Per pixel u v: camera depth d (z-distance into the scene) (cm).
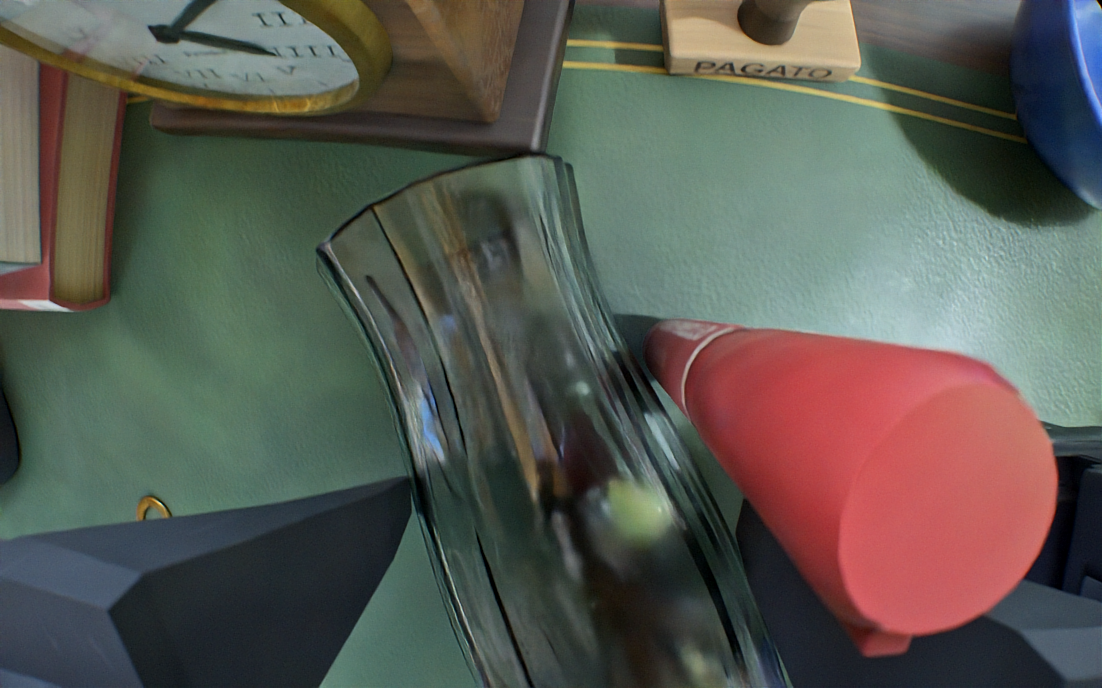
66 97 14.2
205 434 17.6
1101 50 12.2
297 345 16.8
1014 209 13.9
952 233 14.3
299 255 16.6
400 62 10.2
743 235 15.1
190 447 17.7
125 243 17.4
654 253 15.4
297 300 16.7
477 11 10.1
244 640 6.0
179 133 16.1
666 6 13.1
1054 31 9.4
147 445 18.0
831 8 12.5
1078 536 8.3
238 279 16.9
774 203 14.9
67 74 14.1
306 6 6.8
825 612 7.5
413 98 12.5
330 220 16.4
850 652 6.7
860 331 14.9
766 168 14.8
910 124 14.1
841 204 14.7
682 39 13.1
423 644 17.3
